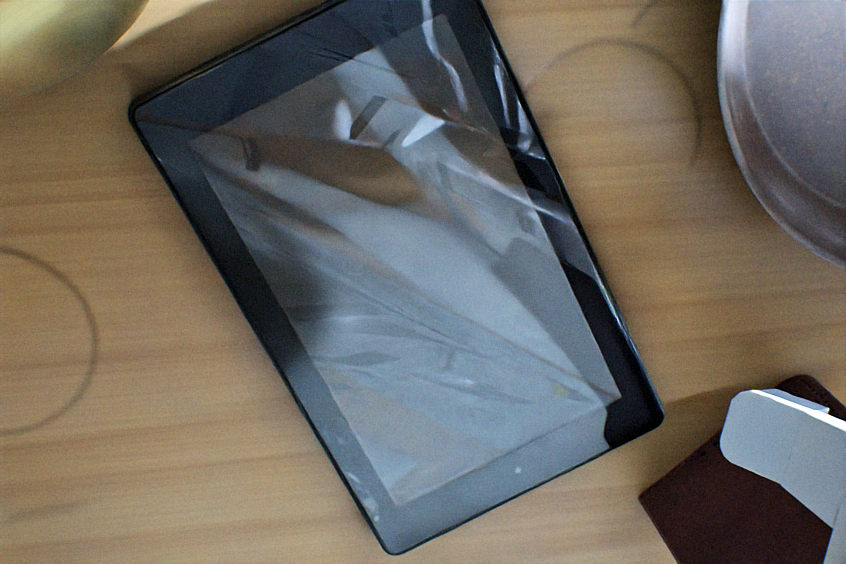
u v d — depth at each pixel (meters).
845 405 0.478
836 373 0.472
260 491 0.452
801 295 0.457
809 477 0.279
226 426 0.441
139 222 0.409
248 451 0.445
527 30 0.407
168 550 0.455
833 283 0.458
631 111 0.422
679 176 0.433
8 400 0.425
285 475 0.451
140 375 0.429
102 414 0.432
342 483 0.456
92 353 0.423
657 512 0.463
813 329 0.463
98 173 0.402
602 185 0.430
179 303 0.422
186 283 0.419
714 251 0.446
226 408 0.438
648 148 0.428
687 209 0.438
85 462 0.437
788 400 0.294
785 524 0.415
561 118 0.419
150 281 0.417
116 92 0.393
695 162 0.432
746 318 0.457
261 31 0.394
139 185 0.405
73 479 0.439
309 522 0.460
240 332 0.429
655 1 0.410
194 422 0.438
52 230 0.406
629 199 0.433
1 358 0.419
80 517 0.445
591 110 0.420
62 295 0.414
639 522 0.482
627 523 0.482
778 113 0.424
